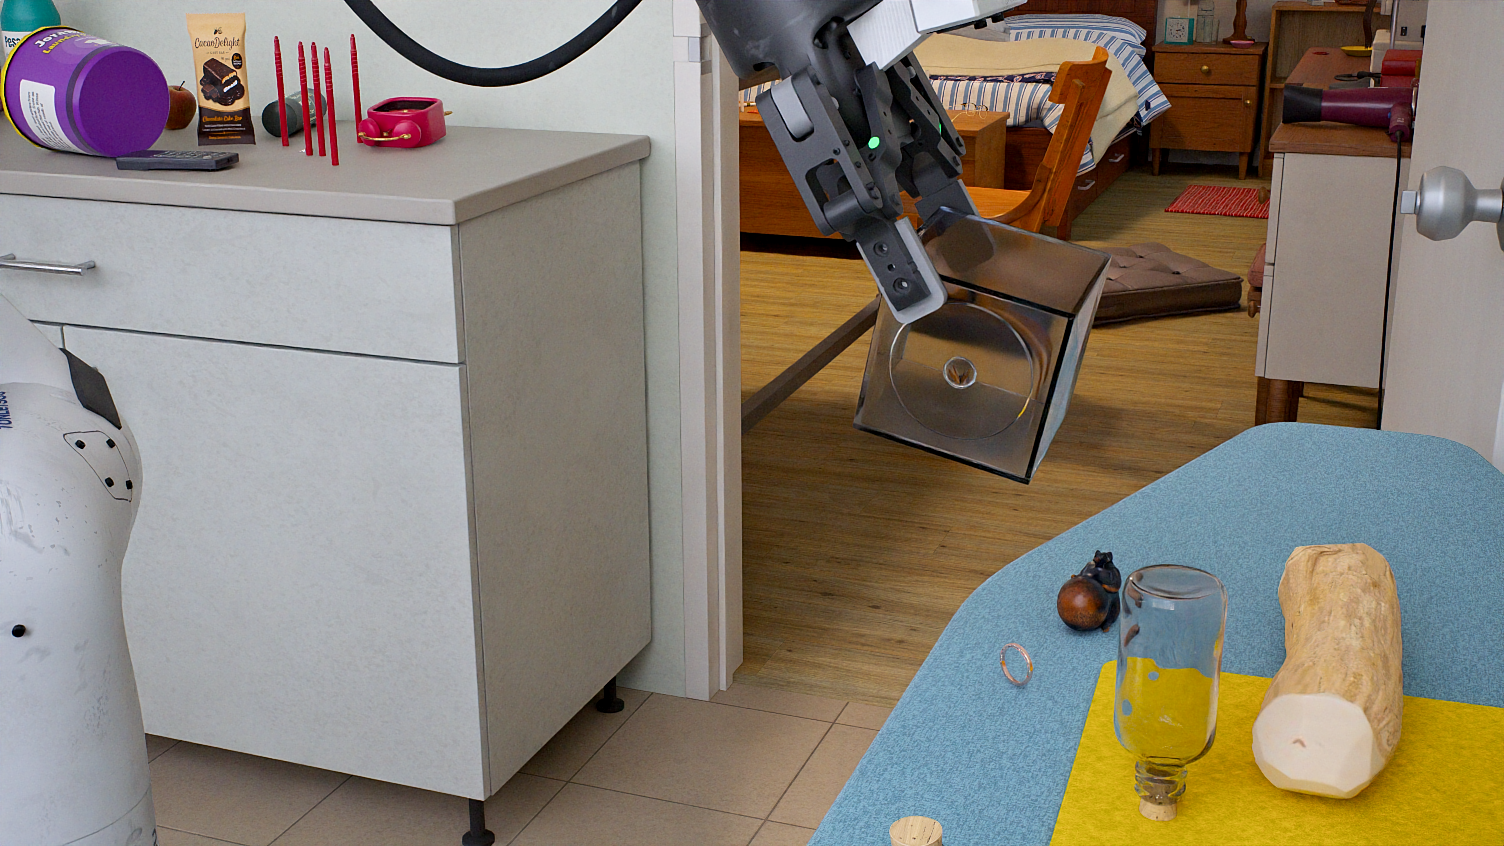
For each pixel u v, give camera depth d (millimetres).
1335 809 690
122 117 2204
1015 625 869
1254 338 4757
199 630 2268
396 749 2206
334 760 2249
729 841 2275
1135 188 7085
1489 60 1401
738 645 2767
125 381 2190
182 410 2171
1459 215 1191
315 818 2336
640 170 2445
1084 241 6049
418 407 2041
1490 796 699
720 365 2537
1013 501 3516
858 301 5201
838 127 634
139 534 2257
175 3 2644
